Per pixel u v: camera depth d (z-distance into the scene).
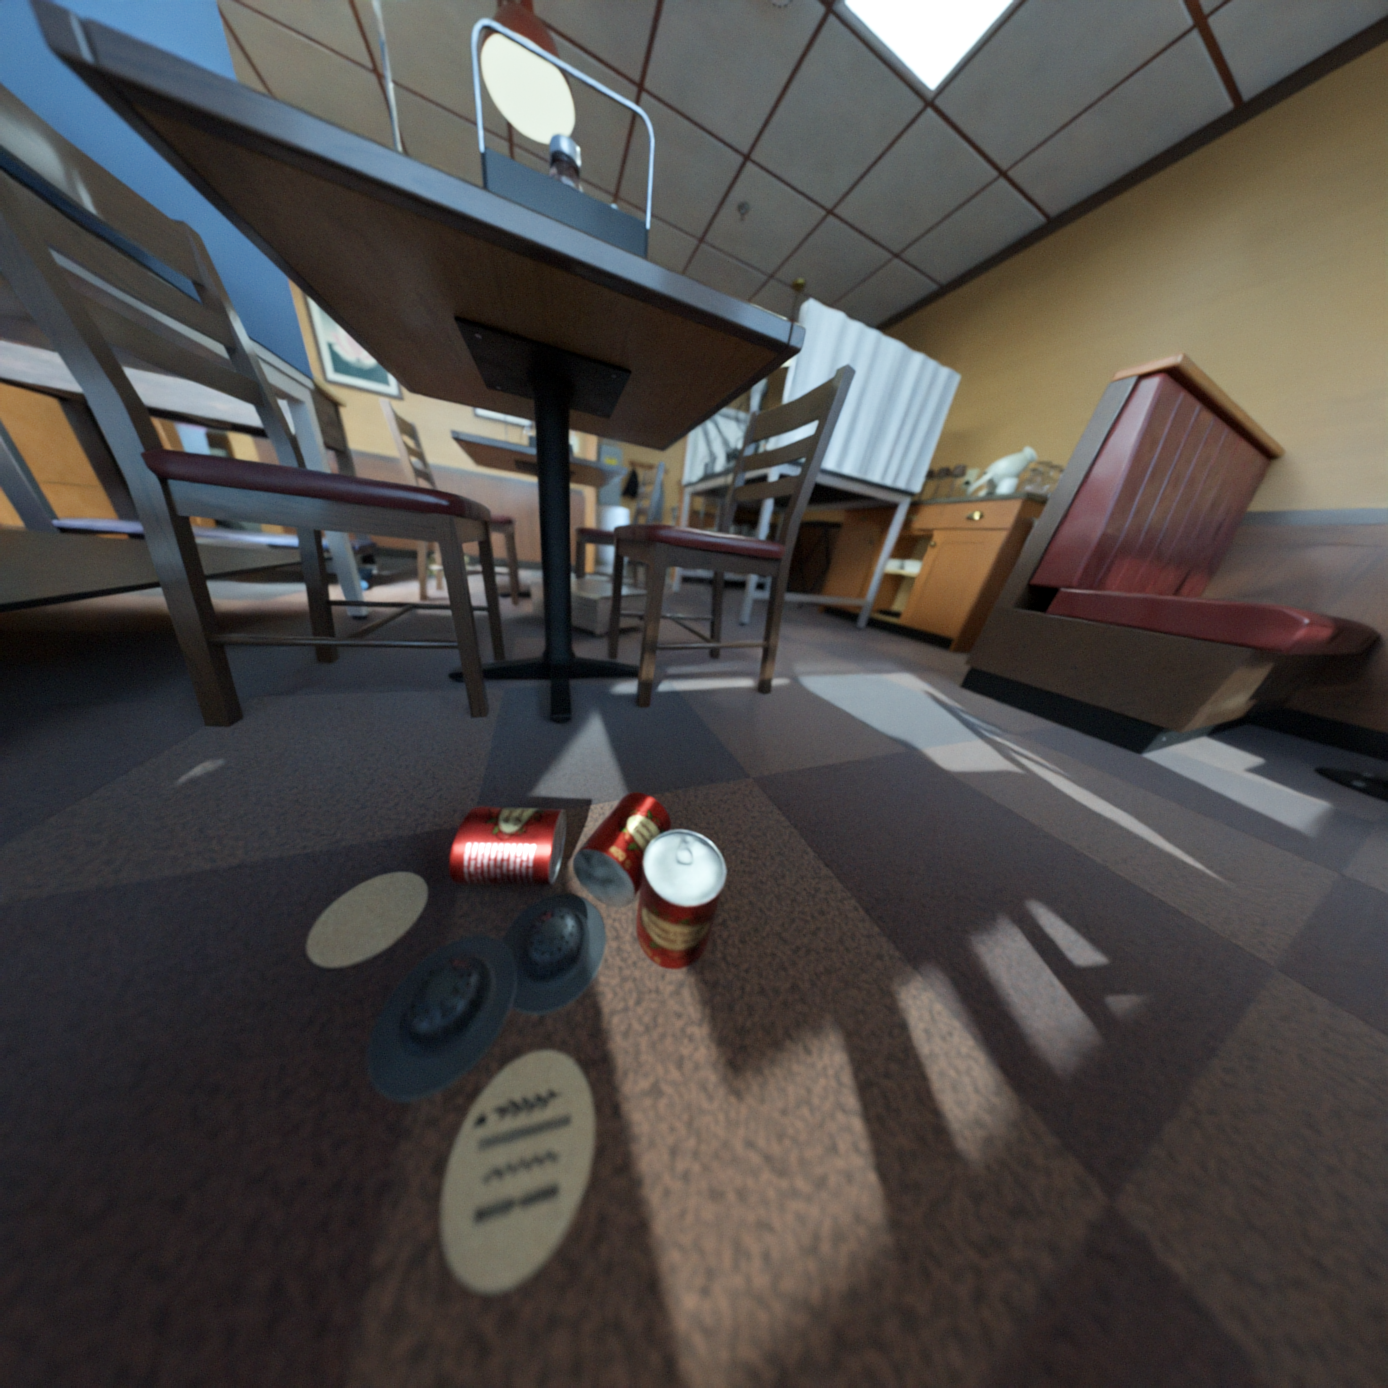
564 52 1.473
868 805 0.629
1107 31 1.239
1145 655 0.967
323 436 1.531
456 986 0.289
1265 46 1.228
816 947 0.385
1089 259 1.769
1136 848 0.606
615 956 0.353
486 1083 0.262
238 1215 0.203
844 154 1.708
